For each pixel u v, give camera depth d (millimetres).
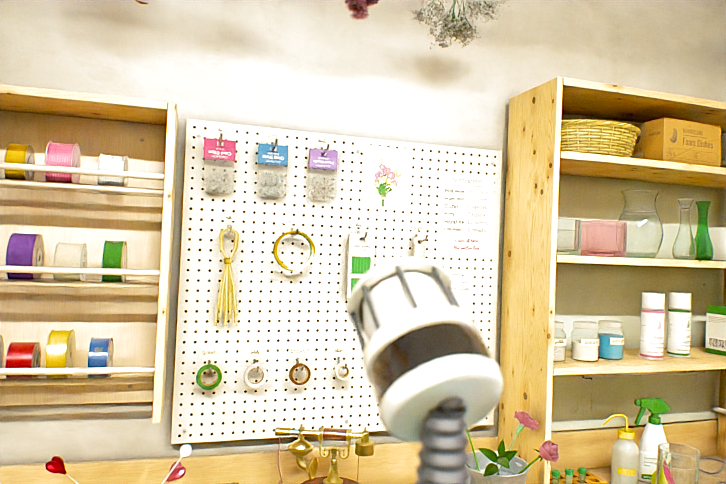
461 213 1645
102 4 1399
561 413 1761
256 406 1466
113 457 1396
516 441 1587
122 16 1413
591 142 1565
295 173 1501
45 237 1341
